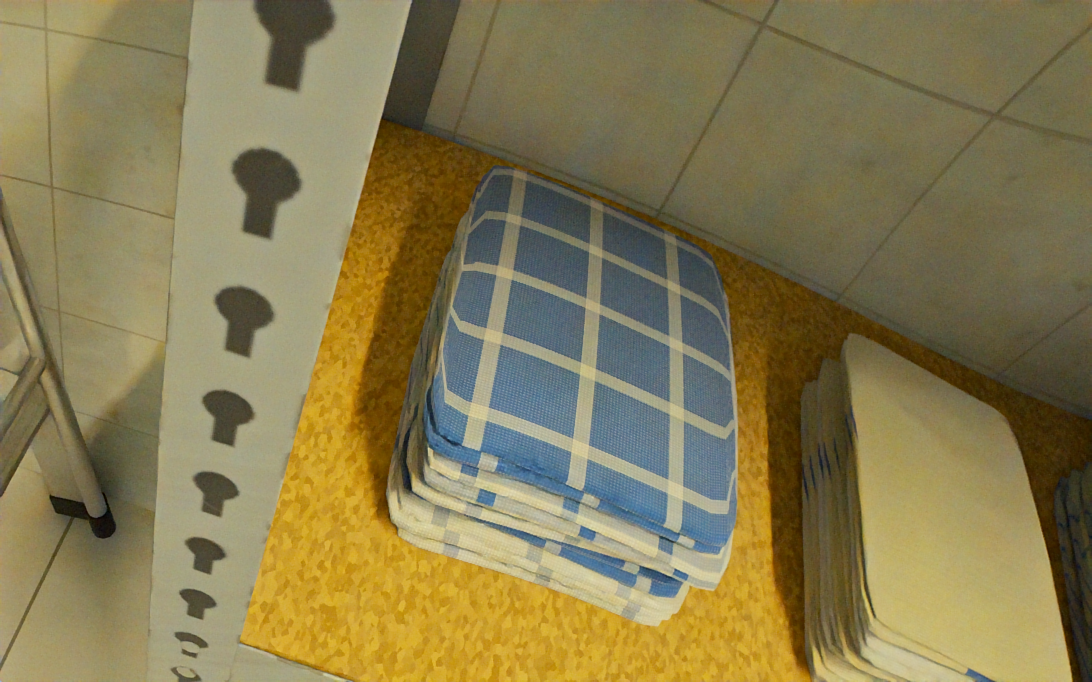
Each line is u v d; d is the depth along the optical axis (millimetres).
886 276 509
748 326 502
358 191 168
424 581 388
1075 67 381
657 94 476
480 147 556
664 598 371
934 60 395
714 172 504
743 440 454
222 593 327
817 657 377
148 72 583
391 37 137
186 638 370
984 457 398
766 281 528
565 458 339
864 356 421
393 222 499
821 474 420
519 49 485
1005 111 402
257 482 262
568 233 408
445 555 393
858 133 441
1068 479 471
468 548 380
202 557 309
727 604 401
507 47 487
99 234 735
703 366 377
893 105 420
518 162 556
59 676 981
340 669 364
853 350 423
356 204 171
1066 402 526
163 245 725
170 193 675
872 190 466
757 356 489
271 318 204
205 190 179
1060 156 411
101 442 1001
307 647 367
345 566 387
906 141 433
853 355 421
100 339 852
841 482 402
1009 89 394
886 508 369
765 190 499
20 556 1045
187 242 193
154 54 569
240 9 140
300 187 170
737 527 424
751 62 434
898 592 346
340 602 379
